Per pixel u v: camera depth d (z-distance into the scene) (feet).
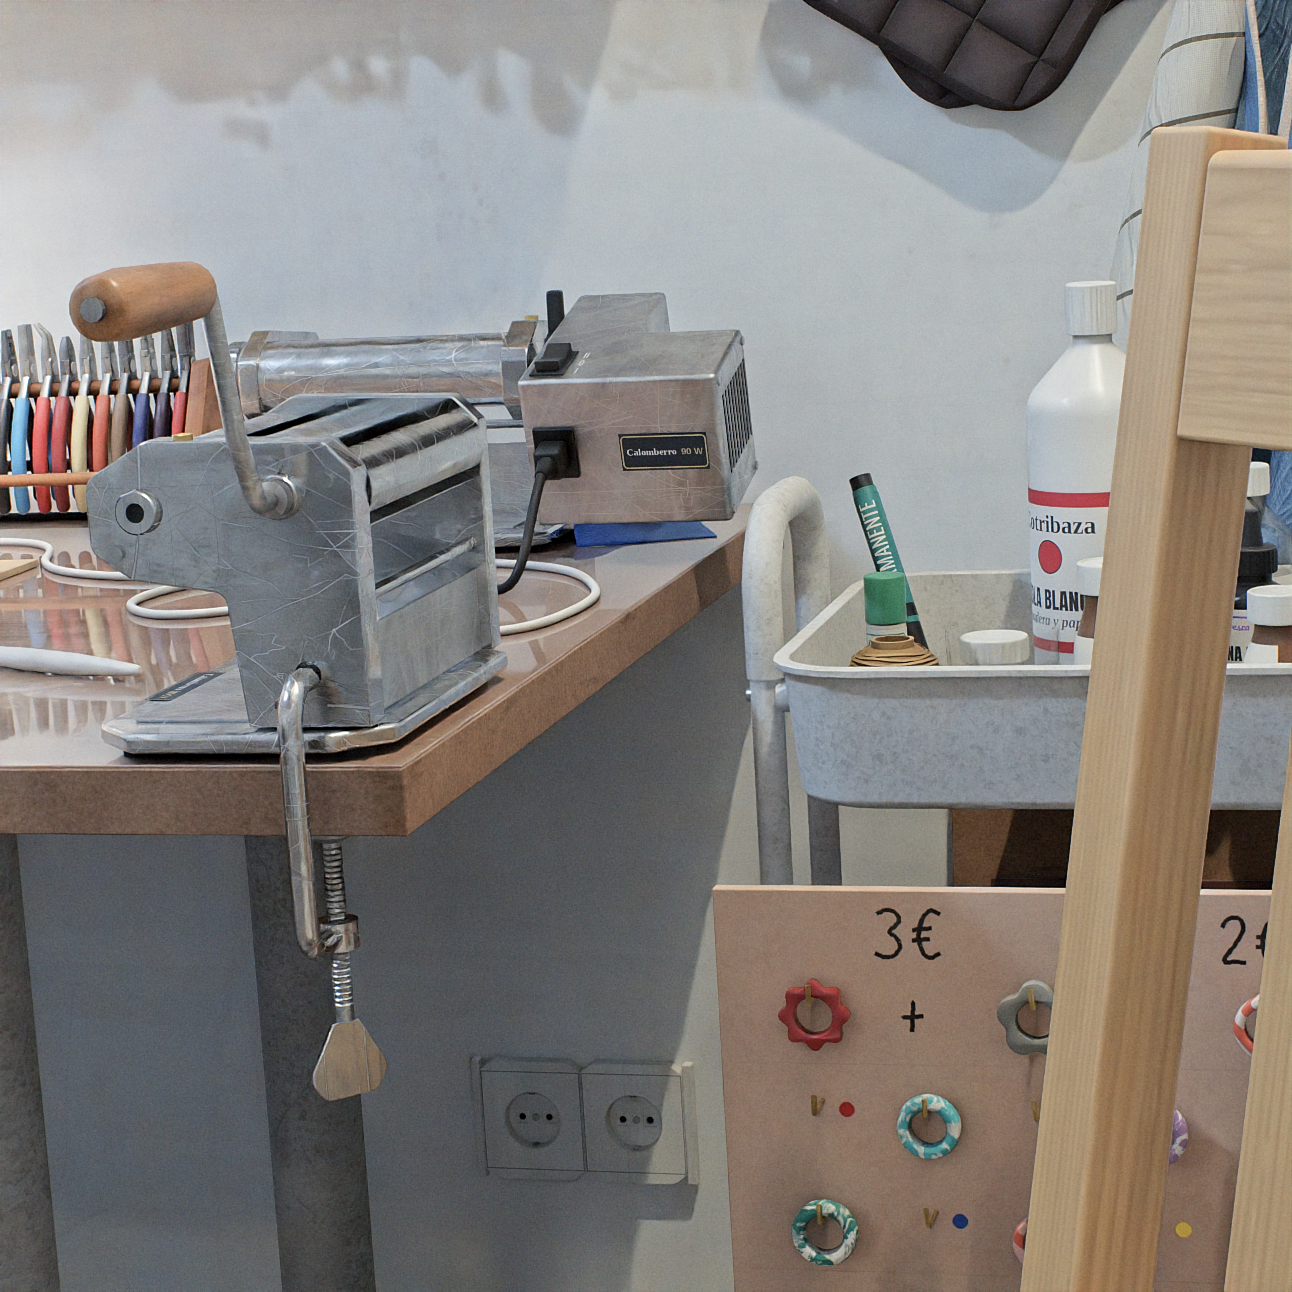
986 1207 4.585
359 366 5.945
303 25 6.514
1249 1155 3.440
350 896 6.863
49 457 6.662
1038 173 6.183
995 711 4.954
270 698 4.124
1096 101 6.128
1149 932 3.665
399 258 6.556
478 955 6.811
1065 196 6.178
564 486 5.637
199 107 6.607
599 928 6.727
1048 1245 3.735
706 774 6.598
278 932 6.217
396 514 4.627
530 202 6.461
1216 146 3.558
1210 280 3.542
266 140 6.583
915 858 6.515
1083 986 3.693
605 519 5.647
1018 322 6.249
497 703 4.480
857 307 6.327
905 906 4.530
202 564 4.119
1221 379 3.516
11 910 4.839
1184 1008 3.705
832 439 6.392
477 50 6.428
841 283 6.326
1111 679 3.669
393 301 6.578
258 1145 7.038
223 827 4.155
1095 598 5.176
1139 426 3.640
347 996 4.216
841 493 6.408
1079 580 5.191
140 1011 7.050
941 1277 4.624
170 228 6.675
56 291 6.770
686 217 6.382
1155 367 3.617
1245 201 3.491
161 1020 7.041
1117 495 3.674
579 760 6.666
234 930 6.952
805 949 4.581
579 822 6.692
